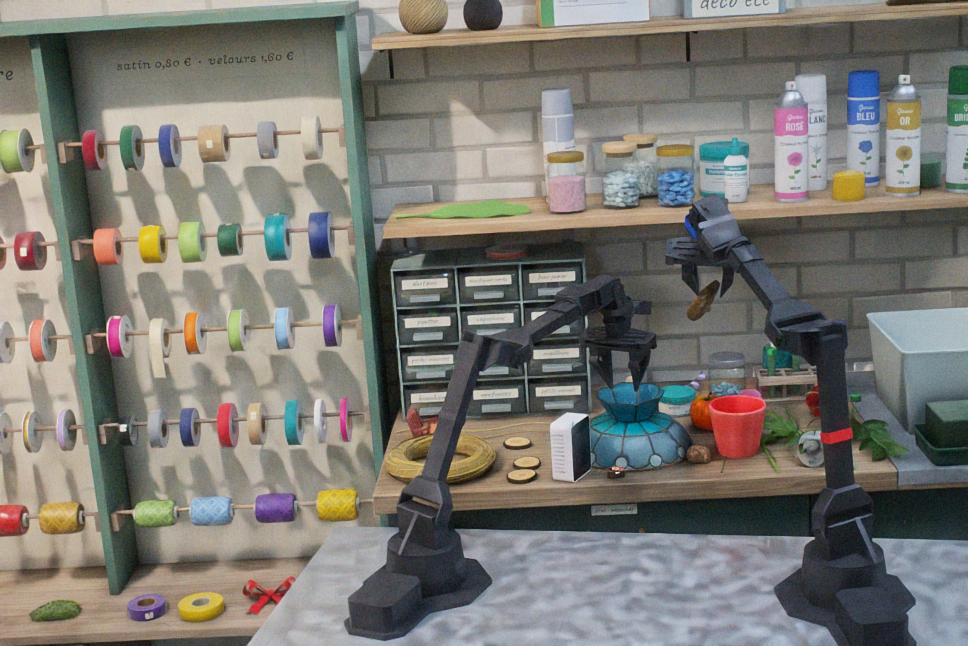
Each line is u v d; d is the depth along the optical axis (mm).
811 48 2969
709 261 2447
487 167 3054
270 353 3139
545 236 3089
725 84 2993
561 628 2203
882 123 3009
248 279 3095
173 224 3066
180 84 2986
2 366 3161
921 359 2668
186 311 3118
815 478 2562
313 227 2894
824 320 2229
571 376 2947
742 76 2988
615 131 3024
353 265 3081
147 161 3031
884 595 2130
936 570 2320
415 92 3012
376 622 2205
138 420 3188
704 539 2492
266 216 2924
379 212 3082
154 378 3161
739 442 2643
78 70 2983
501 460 2726
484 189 3064
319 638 2219
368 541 2572
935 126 3006
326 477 3214
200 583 3156
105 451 3080
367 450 3195
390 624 2202
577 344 3060
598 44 2977
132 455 3211
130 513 3111
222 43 2961
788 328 2198
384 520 3063
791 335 2166
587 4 2768
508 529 2635
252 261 3084
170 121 3007
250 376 3154
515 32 2757
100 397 3065
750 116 3009
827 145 3022
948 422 2551
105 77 2985
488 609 2281
